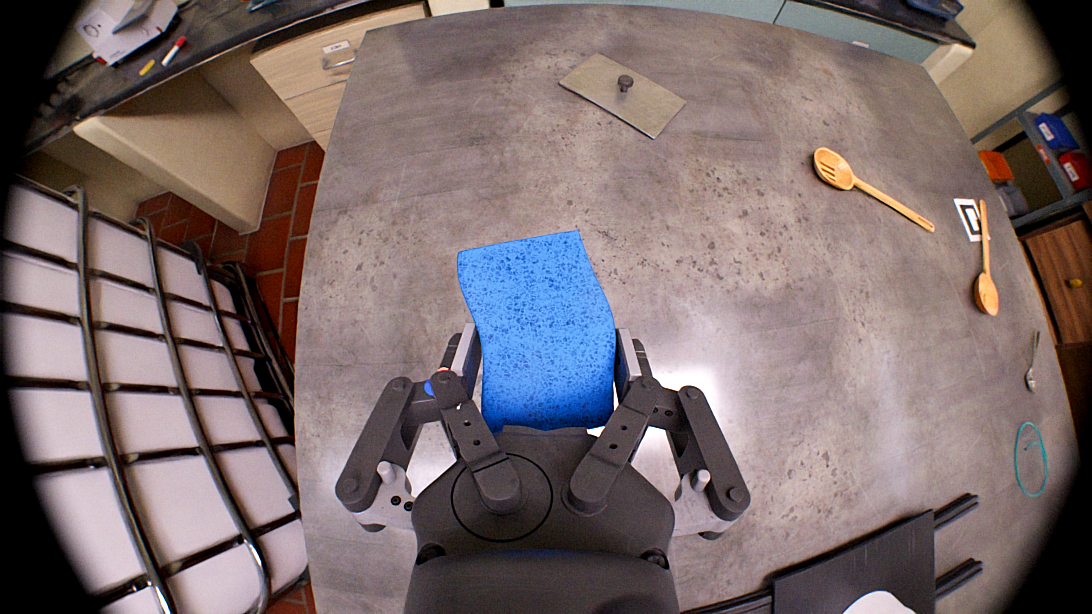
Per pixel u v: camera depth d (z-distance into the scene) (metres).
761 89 0.508
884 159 0.480
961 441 0.340
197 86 0.839
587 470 0.099
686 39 0.538
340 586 0.302
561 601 0.053
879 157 0.480
